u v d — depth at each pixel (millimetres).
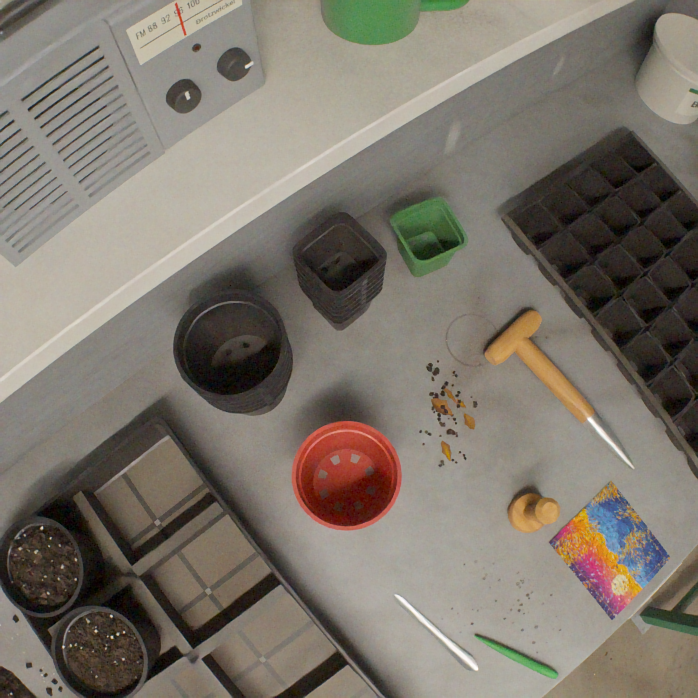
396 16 391
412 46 420
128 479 808
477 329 867
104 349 740
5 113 281
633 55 1037
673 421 809
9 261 363
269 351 796
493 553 772
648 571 751
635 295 866
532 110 987
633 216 862
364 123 398
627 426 818
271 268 873
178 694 717
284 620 748
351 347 863
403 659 732
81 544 709
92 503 766
